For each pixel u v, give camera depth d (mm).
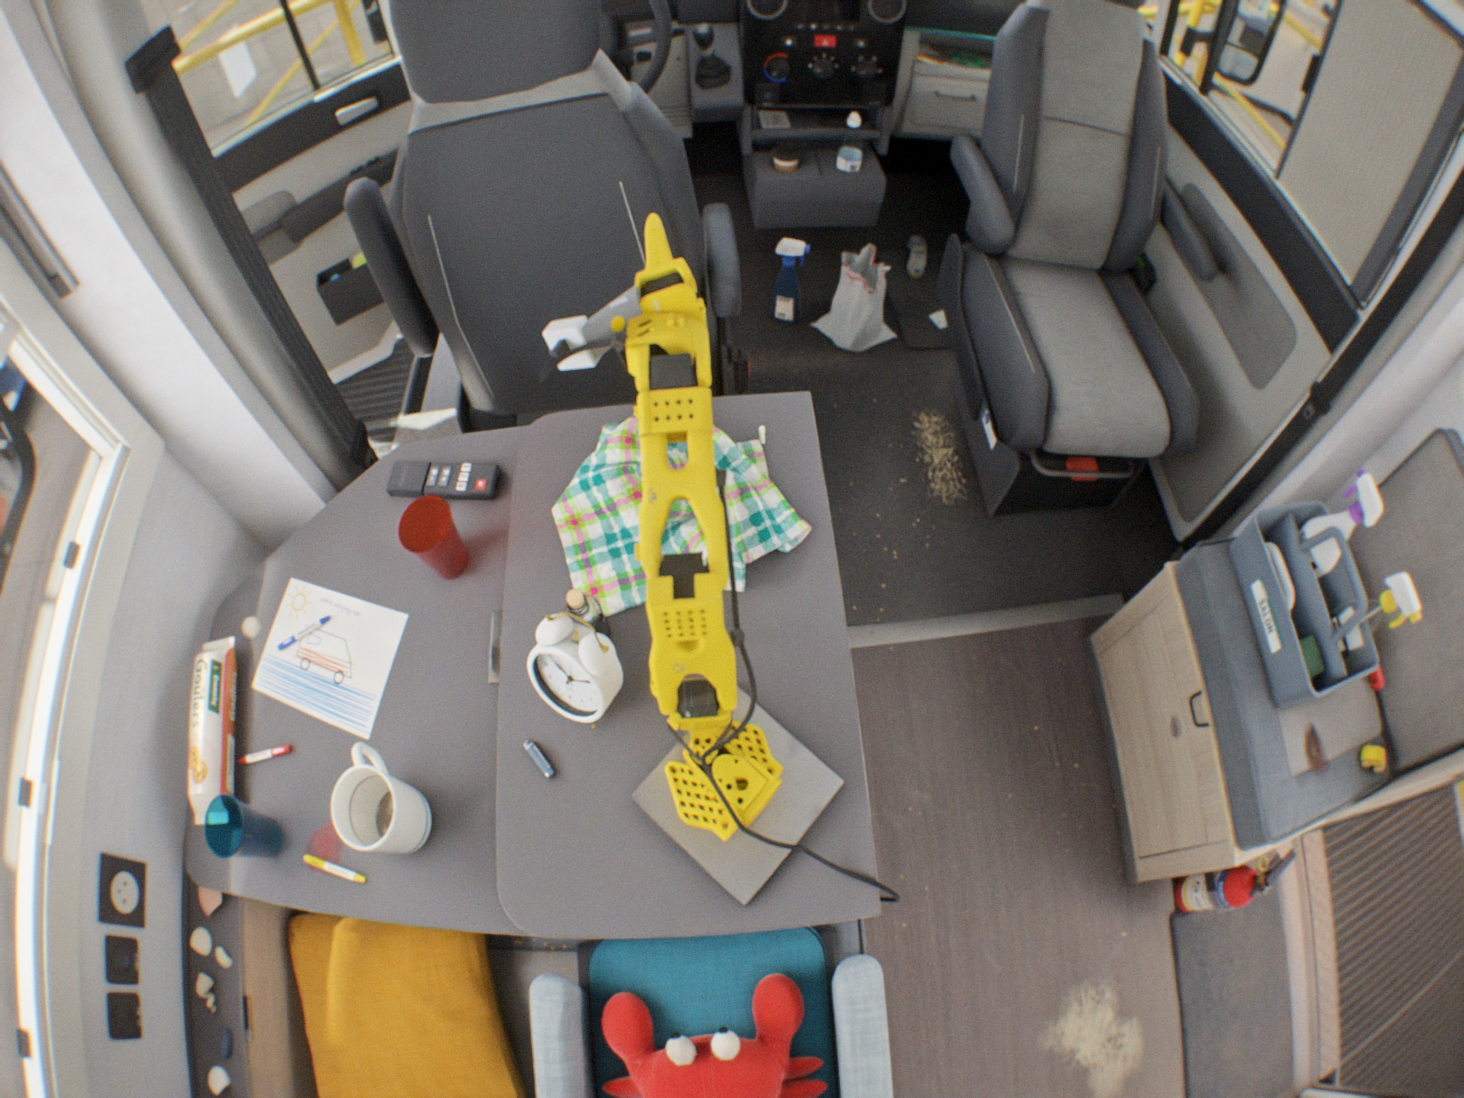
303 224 1314
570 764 635
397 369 1874
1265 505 1165
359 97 1173
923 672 1442
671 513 690
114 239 404
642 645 691
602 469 736
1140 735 1201
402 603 733
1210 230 1200
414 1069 592
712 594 435
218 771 588
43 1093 228
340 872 583
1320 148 790
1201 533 1379
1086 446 1204
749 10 1243
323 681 687
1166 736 1105
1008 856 1253
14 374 1834
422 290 889
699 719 542
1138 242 1246
